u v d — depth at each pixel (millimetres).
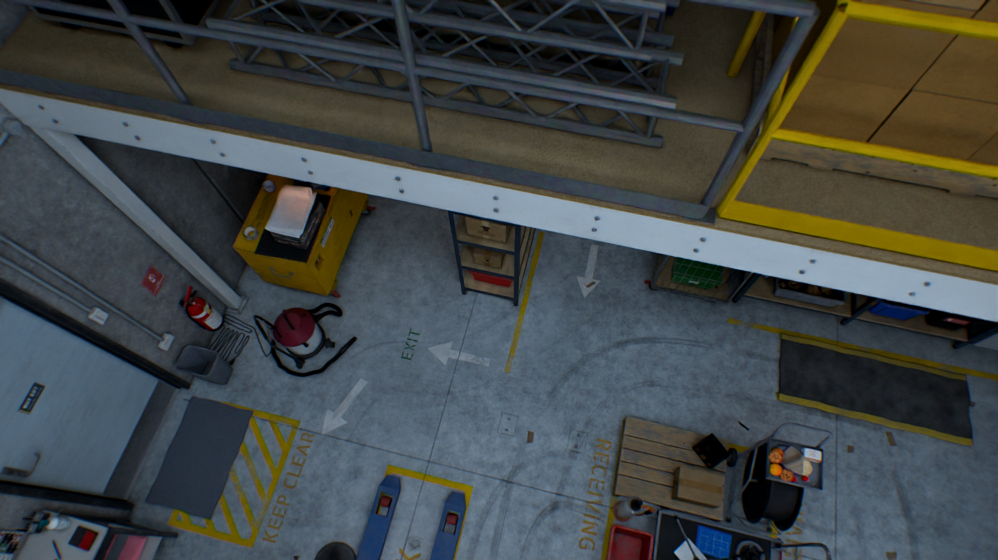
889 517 4504
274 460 4741
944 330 4924
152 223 3992
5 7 2870
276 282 5067
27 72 2817
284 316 4686
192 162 4442
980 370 4972
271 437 4817
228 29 2549
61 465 3949
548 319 5215
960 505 4533
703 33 2865
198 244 4719
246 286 5388
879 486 4598
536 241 5543
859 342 5089
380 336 5169
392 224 5640
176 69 2813
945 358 5019
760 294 5081
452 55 2827
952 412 4818
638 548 4433
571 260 5455
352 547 4466
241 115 2548
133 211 3803
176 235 4256
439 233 5593
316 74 2728
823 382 4931
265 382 5010
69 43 2893
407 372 5030
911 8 1833
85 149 3346
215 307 5134
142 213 3882
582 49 2405
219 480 4673
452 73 2046
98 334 3876
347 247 5543
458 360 5069
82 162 3344
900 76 2053
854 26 1930
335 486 4651
